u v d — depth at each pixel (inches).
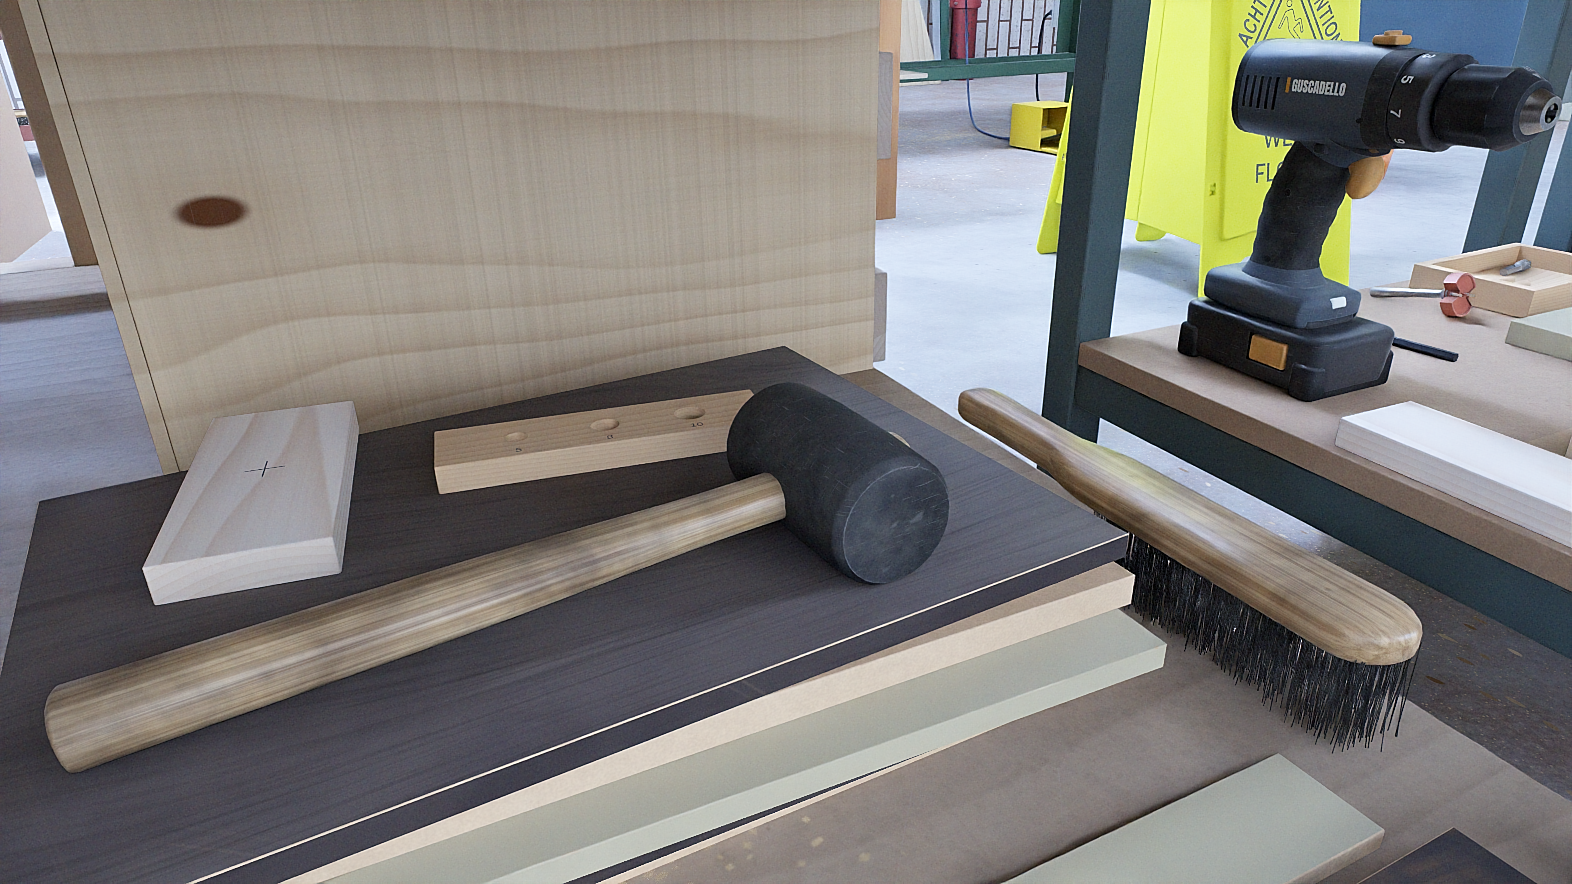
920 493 15.26
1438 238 70.66
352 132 23.45
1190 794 14.70
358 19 22.66
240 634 13.12
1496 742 24.44
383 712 13.29
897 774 15.66
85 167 21.56
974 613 15.84
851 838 14.51
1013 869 13.94
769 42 26.80
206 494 17.67
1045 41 202.23
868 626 14.85
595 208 26.50
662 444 20.02
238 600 15.83
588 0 24.53
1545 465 20.78
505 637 14.78
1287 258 26.63
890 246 71.75
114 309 22.77
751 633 14.75
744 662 14.12
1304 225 26.06
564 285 26.93
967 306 58.12
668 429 20.16
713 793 13.28
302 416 20.86
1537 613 19.71
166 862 11.05
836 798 15.22
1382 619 15.26
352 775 12.23
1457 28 153.42
